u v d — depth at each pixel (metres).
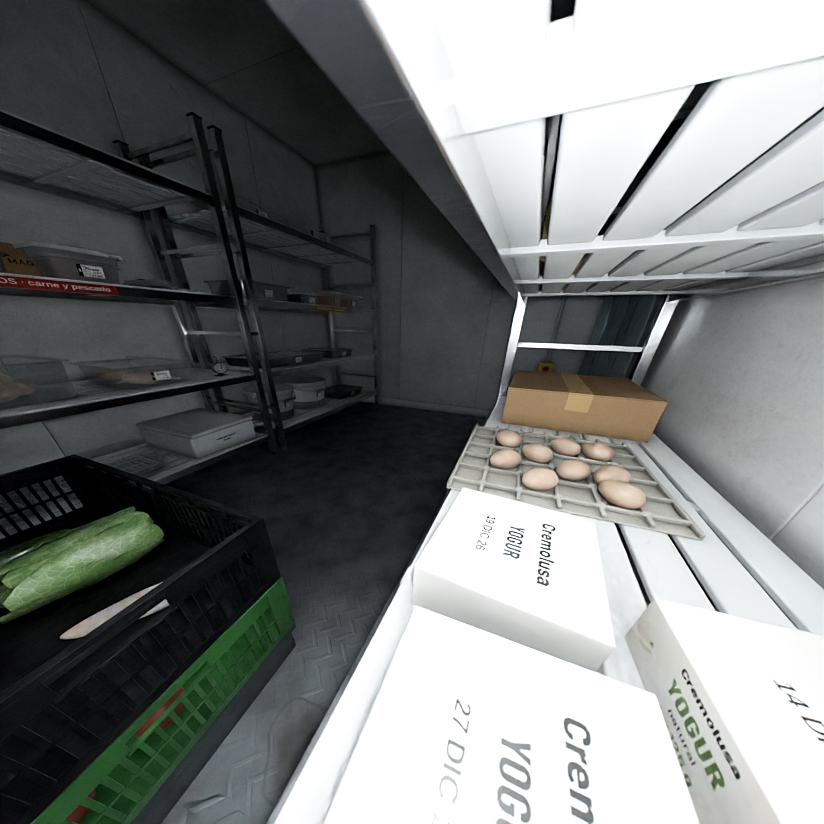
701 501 0.413
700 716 0.152
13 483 0.597
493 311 1.950
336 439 1.817
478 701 0.145
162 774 0.397
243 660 0.543
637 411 0.604
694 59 0.093
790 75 0.106
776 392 0.409
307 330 2.245
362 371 2.571
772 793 0.118
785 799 0.116
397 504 1.173
